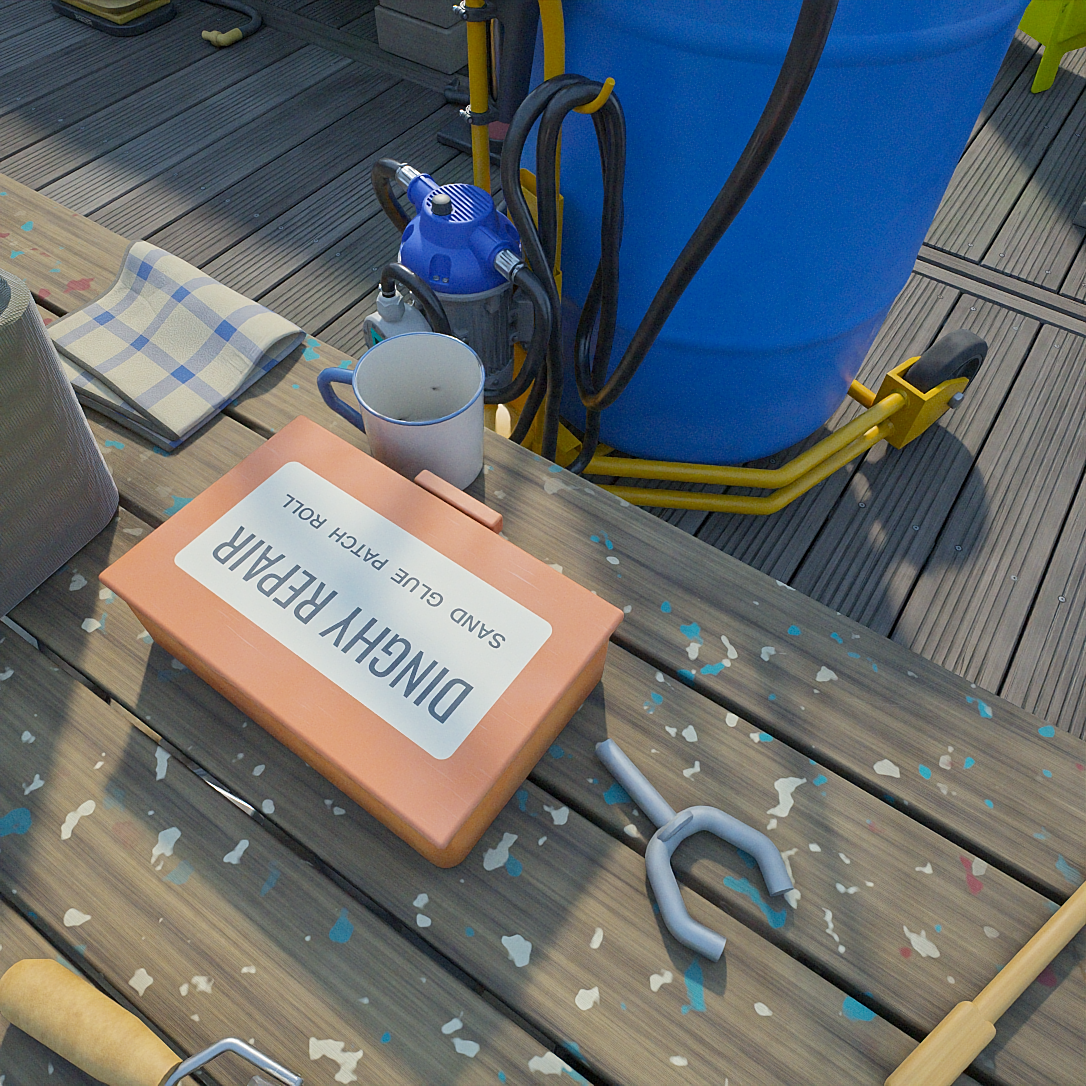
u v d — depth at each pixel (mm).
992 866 442
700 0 685
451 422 514
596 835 445
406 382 581
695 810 442
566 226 932
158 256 664
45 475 484
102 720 476
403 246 854
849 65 707
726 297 900
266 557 460
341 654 427
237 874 429
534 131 904
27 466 469
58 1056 382
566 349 1073
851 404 1369
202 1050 365
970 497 1261
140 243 671
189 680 491
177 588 447
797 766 470
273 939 412
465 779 391
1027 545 1211
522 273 793
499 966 408
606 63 766
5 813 444
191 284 649
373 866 433
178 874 429
